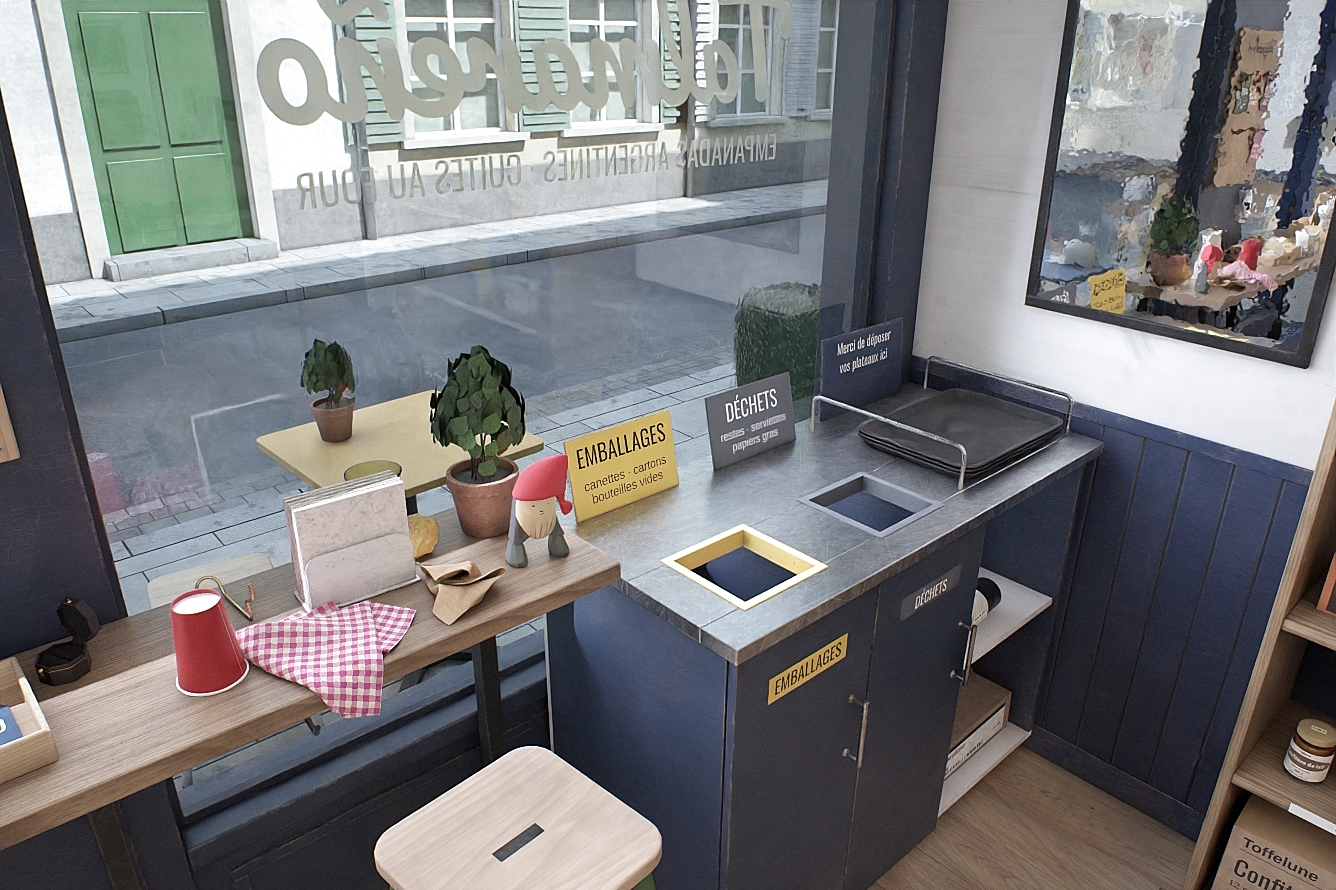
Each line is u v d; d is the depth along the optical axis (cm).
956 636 194.1
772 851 169.0
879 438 207.0
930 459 198.2
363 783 170.9
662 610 152.5
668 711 160.8
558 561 148.5
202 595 118.7
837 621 159.6
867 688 174.6
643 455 185.8
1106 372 214.2
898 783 197.1
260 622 131.8
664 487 190.2
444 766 186.5
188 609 115.7
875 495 195.9
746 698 147.9
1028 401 230.3
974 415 224.8
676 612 149.8
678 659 154.4
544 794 141.3
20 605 123.9
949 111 226.9
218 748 110.9
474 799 140.1
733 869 161.6
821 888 187.7
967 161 226.8
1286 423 187.9
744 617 148.6
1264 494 194.1
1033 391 228.6
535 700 194.7
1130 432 212.7
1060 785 244.3
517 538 146.4
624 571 161.2
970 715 237.8
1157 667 222.2
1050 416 219.7
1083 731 242.3
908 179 229.4
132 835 144.4
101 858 142.0
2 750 100.4
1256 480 194.7
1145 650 223.5
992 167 222.3
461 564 140.5
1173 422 205.4
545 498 142.8
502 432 145.8
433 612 133.9
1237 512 199.3
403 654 125.6
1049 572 232.3
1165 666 220.6
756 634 144.4
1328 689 192.6
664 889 178.3
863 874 199.6
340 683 119.1
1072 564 232.8
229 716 113.1
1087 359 216.9
